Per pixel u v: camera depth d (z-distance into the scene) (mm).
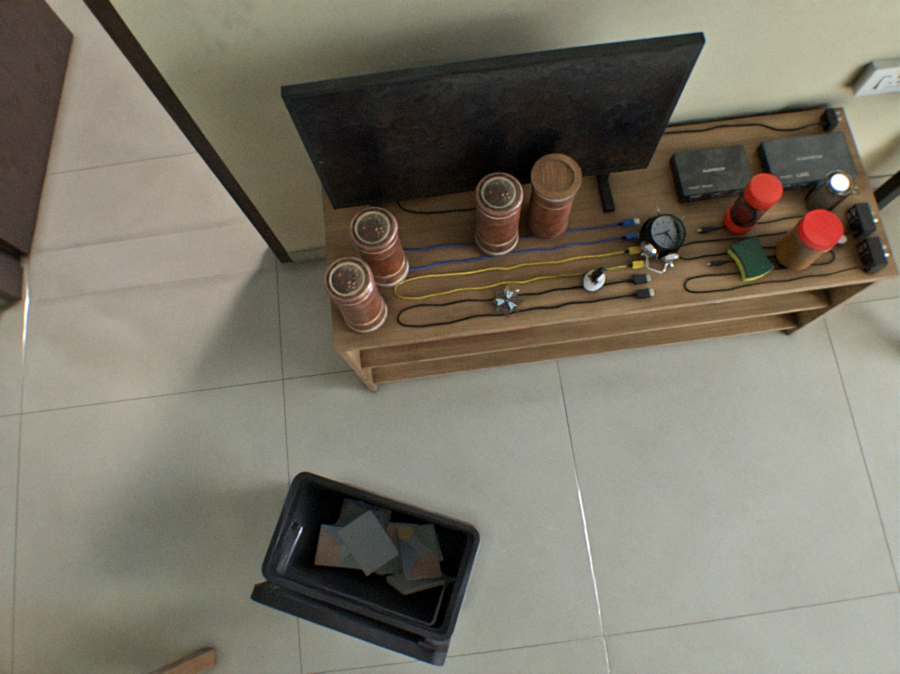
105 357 2086
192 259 2166
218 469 1975
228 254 2166
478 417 1987
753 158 1579
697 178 1525
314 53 1240
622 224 1536
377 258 1361
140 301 2133
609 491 1913
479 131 1293
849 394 1960
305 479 1514
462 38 1252
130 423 2024
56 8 2480
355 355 1681
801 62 1450
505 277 1521
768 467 1912
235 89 1307
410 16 1181
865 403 1951
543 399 1994
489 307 1503
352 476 1954
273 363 2058
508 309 1493
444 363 1956
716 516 1881
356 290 1296
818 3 1270
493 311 1500
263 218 1842
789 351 2003
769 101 1587
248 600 1870
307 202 1785
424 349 1764
